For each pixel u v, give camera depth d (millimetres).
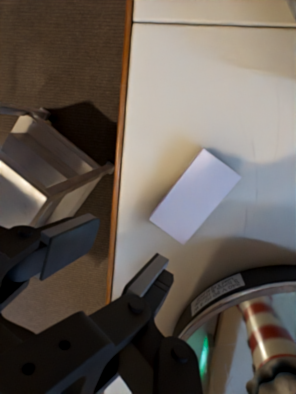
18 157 843
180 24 258
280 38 245
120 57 1020
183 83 268
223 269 307
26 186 534
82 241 131
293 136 262
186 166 287
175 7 254
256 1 242
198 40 257
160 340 83
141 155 293
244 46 252
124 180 303
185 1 251
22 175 540
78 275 1283
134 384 78
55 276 1307
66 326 64
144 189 301
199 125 275
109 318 78
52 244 107
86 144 1124
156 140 286
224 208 291
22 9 1041
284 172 271
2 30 1074
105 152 1117
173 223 283
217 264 307
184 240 285
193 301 308
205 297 292
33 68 1088
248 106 263
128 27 265
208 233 300
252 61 253
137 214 310
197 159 263
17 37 1070
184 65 264
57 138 916
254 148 271
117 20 991
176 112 276
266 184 277
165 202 279
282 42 246
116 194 309
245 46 251
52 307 1355
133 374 79
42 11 1030
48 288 1331
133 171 299
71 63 1057
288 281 255
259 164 274
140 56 270
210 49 257
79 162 917
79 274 1280
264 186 278
